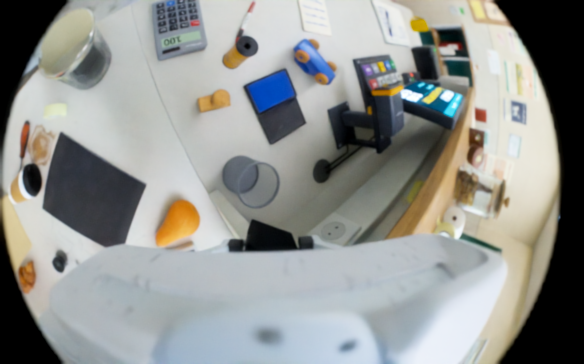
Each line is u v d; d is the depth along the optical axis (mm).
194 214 332
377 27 541
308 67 408
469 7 744
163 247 364
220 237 434
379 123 400
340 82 506
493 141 1523
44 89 128
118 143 270
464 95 724
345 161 592
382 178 479
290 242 146
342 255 83
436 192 252
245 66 362
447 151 320
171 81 295
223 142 385
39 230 170
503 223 1670
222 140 383
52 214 191
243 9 312
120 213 290
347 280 62
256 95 380
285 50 395
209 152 375
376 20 531
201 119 349
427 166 482
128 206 298
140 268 65
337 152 564
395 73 594
